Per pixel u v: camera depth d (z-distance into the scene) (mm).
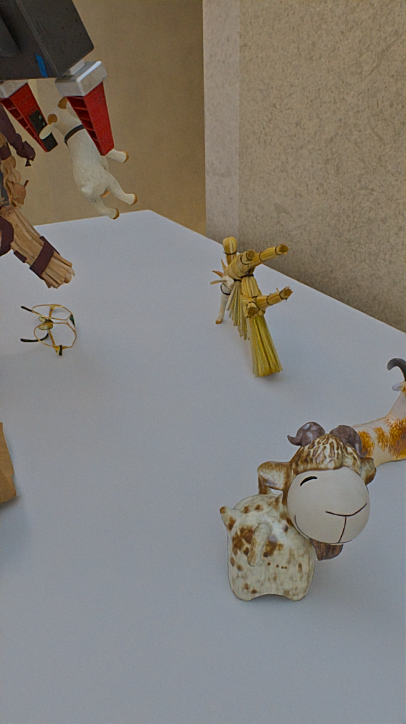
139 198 2362
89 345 802
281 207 1057
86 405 673
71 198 2244
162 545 487
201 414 653
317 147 945
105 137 500
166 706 371
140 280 1010
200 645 407
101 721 363
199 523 508
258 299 693
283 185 1038
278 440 609
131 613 431
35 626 422
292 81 961
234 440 611
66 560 475
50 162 2165
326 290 1003
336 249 960
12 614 431
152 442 610
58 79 464
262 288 970
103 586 452
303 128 963
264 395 685
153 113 2267
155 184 2371
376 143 842
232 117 1122
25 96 529
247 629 417
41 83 2059
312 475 402
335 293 985
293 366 743
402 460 578
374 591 444
